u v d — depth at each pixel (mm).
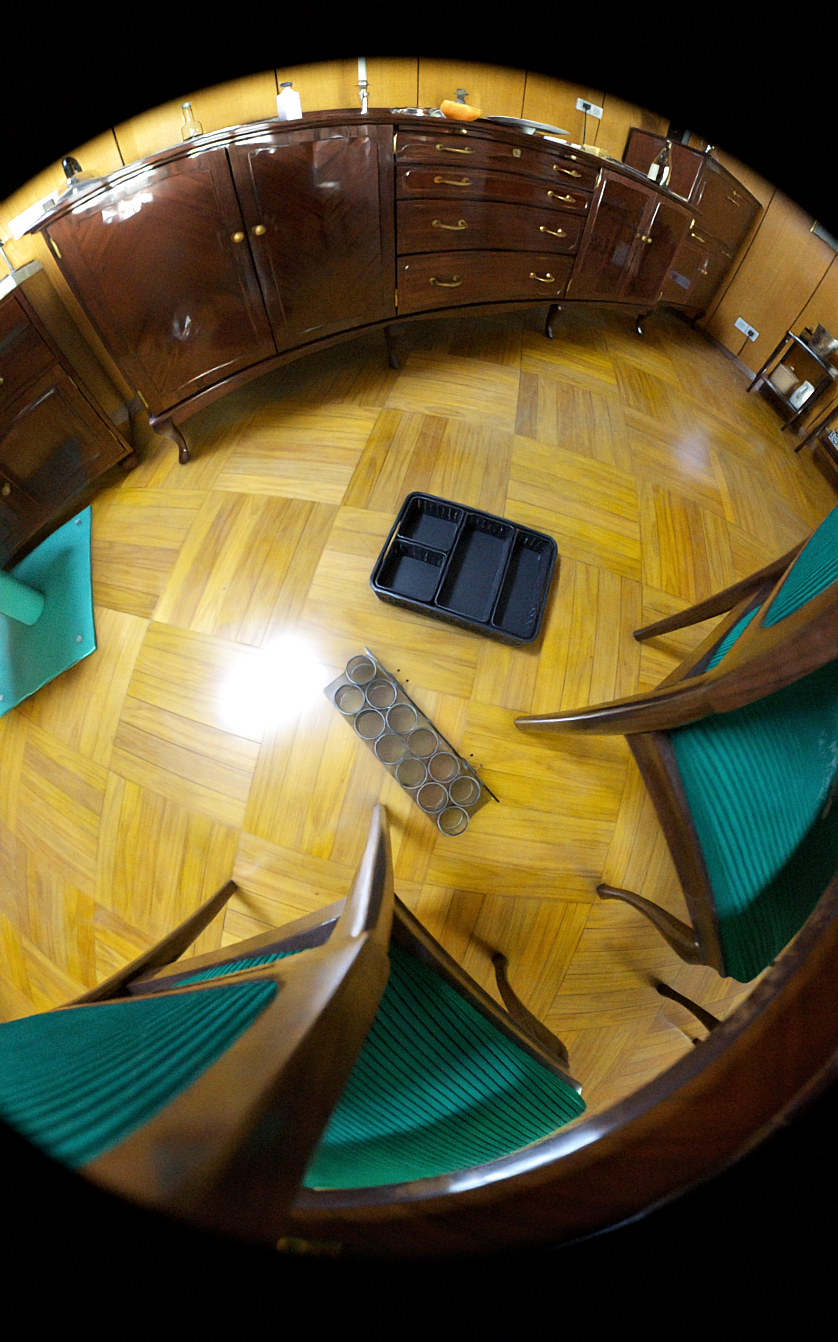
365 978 141
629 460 923
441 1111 172
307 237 455
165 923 637
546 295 855
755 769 251
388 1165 135
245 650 787
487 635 777
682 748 306
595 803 708
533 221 522
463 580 814
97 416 676
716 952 262
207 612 808
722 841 261
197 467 915
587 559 836
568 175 318
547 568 762
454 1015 230
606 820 698
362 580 822
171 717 753
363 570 827
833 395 695
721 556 852
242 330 635
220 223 326
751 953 212
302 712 757
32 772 710
